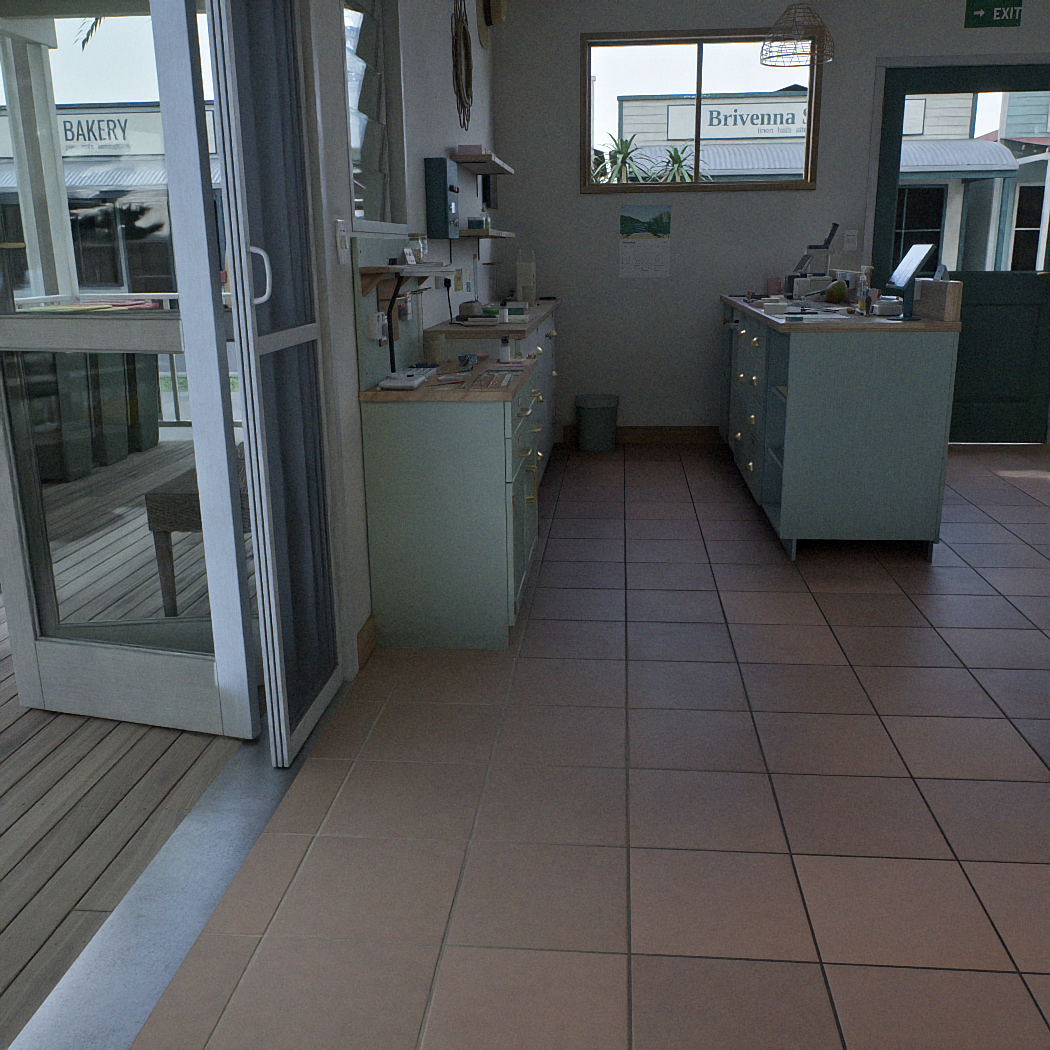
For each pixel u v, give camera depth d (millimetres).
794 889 1956
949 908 1895
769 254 6073
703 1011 1647
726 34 5769
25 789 2357
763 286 6125
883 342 3745
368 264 2987
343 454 2814
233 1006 1671
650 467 5719
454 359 3803
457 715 2704
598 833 2151
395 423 2983
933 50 5709
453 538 3060
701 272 6135
